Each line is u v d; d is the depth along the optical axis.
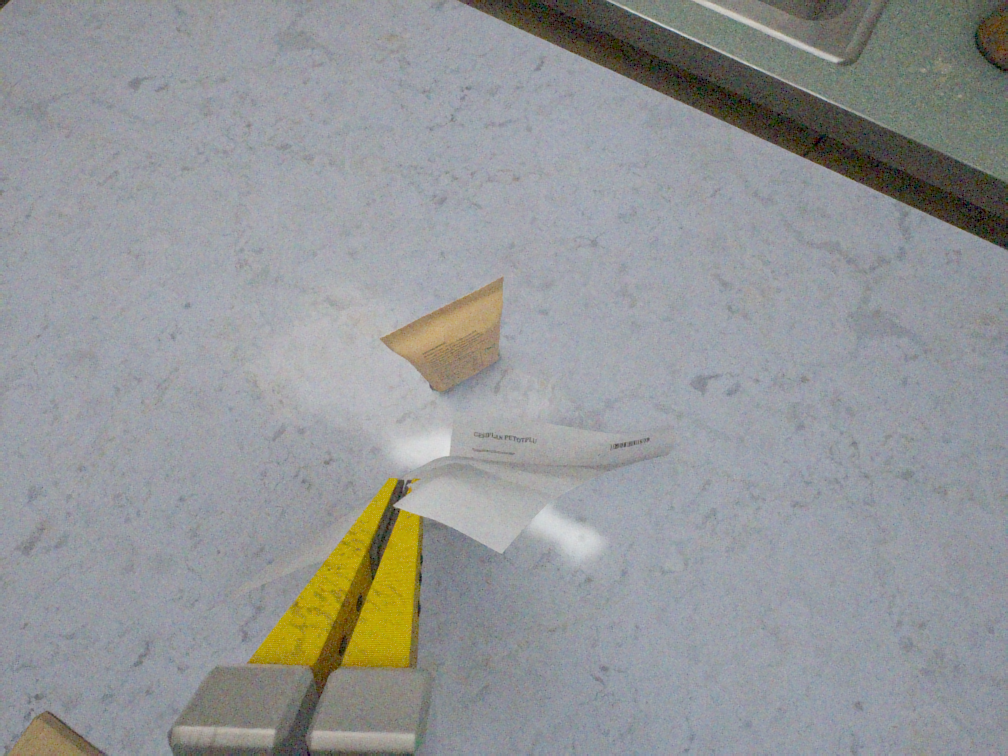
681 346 0.386
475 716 0.324
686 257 0.405
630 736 0.321
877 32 0.441
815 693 0.326
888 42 0.438
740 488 0.359
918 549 0.348
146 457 0.367
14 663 0.333
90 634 0.337
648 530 0.352
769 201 0.417
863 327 0.389
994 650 0.332
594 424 0.371
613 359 0.384
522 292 0.398
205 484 0.362
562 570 0.346
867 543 0.349
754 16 0.441
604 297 0.396
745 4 0.447
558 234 0.410
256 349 0.387
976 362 0.381
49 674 0.331
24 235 0.413
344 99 0.445
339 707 0.061
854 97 0.424
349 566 0.092
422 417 0.373
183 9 0.472
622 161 0.427
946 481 0.359
